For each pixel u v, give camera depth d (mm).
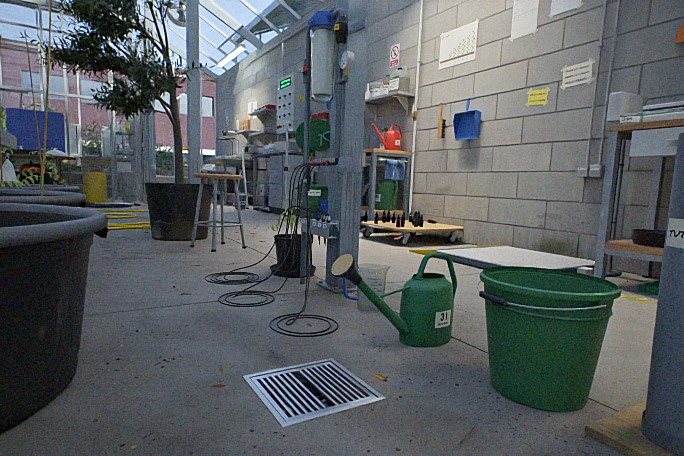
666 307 798
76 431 817
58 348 901
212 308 1597
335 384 1034
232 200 9449
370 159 4228
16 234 725
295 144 6604
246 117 8497
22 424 837
